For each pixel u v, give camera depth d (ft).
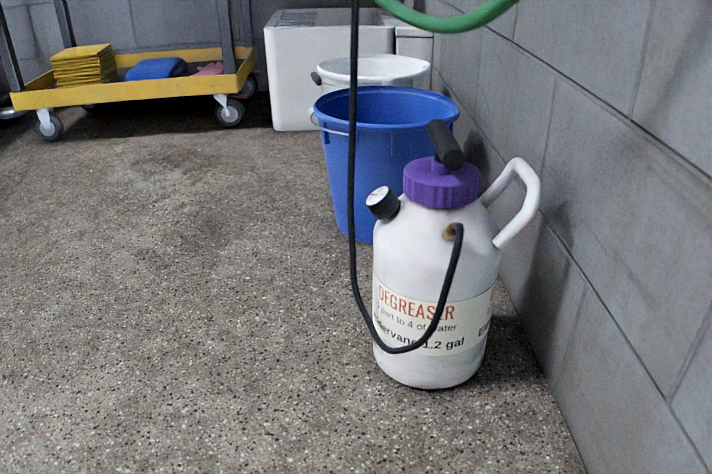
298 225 3.747
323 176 4.440
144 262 3.332
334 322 2.884
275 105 5.184
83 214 3.876
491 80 3.187
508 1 1.407
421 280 2.102
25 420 2.231
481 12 1.507
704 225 1.328
